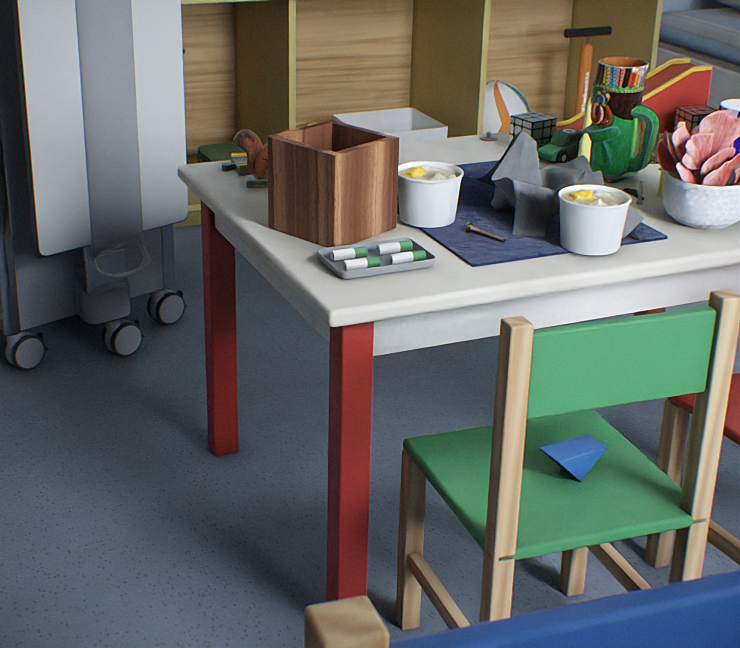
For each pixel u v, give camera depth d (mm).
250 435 2327
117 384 2506
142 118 2433
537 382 1397
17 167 2396
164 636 1788
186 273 3055
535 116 2194
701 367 1467
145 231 2530
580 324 1397
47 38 2244
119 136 2390
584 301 1745
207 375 2218
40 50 2241
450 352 2672
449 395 2490
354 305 1563
